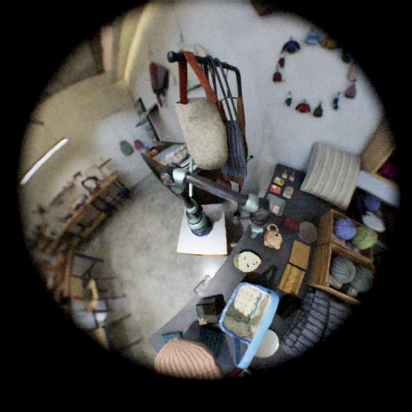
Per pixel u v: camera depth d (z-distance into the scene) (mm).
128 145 2216
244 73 443
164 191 2333
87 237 1639
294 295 187
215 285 307
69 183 1177
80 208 1307
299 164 625
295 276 238
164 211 1884
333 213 281
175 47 463
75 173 1322
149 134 2345
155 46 496
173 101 1072
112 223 1890
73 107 791
